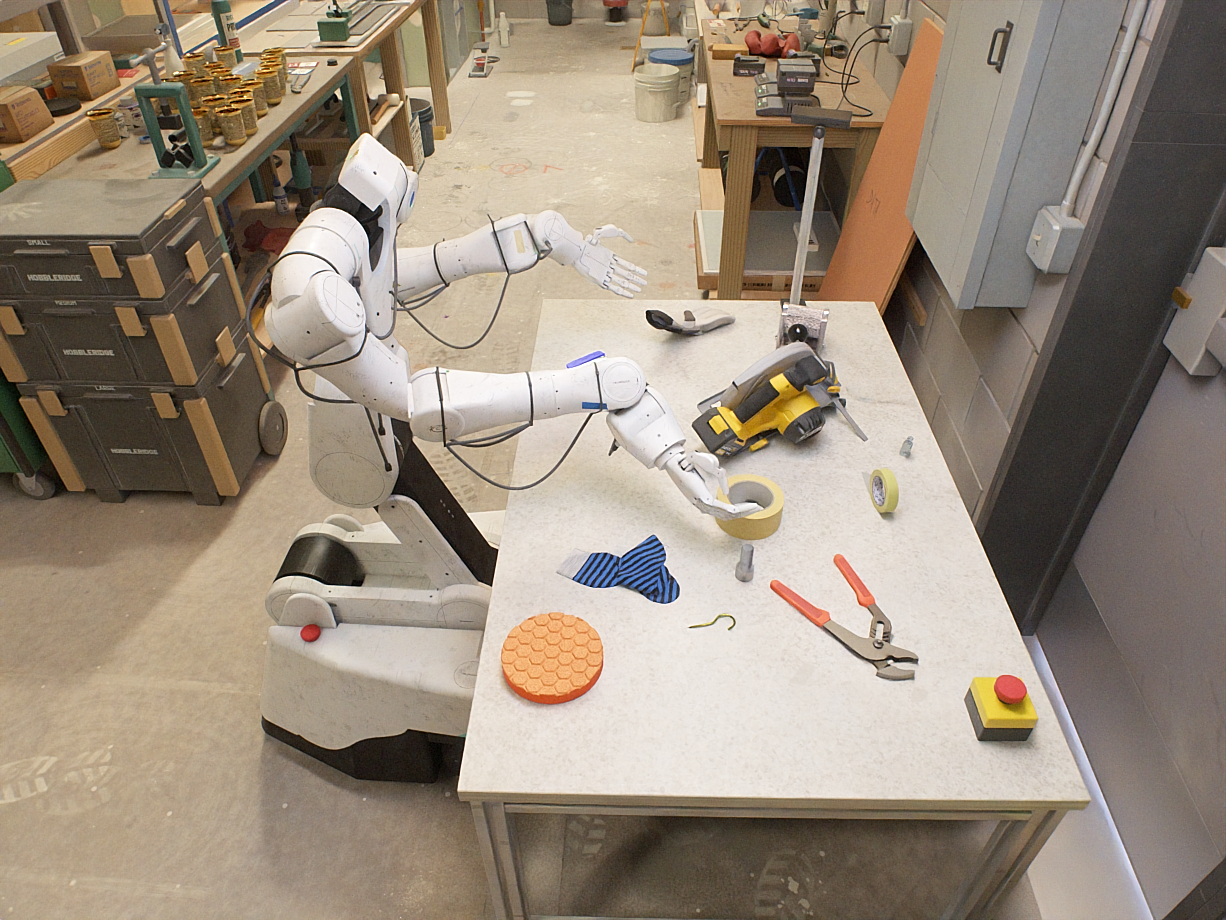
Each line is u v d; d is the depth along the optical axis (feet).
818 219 11.874
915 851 5.801
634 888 5.631
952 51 6.153
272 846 5.863
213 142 8.814
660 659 4.095
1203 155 4.612
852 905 5.527
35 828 5.954
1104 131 4.951
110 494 8.585
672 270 12.563
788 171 11.964
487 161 16.153
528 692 3.874
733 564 4.578
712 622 4.251
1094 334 5.374
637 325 6.541
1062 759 3.652
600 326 6.534
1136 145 4.601
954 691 3.933
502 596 4.415
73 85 9.329
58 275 6.941
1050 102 5.060
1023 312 6.015
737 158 9.349
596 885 5.649
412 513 5.302
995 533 6.536
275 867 5.748
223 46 10.753
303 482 8.892
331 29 11.719
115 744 6.486
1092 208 5.004
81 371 7.573
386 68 13.790
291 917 5.491
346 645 5.671
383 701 5.601
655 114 17.743
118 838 5.902
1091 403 5.715
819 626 4.242
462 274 5.529
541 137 17.188
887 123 8.731
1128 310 5.251
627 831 5.940
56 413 7.813
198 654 7.159
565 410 4.514
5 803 6.100
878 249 8.372
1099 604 6.178
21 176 8.003
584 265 5.756
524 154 16.429
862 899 5.556
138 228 6.761
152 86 7.684
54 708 6.739
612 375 4.461
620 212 14.224
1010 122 5.138
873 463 5.229
